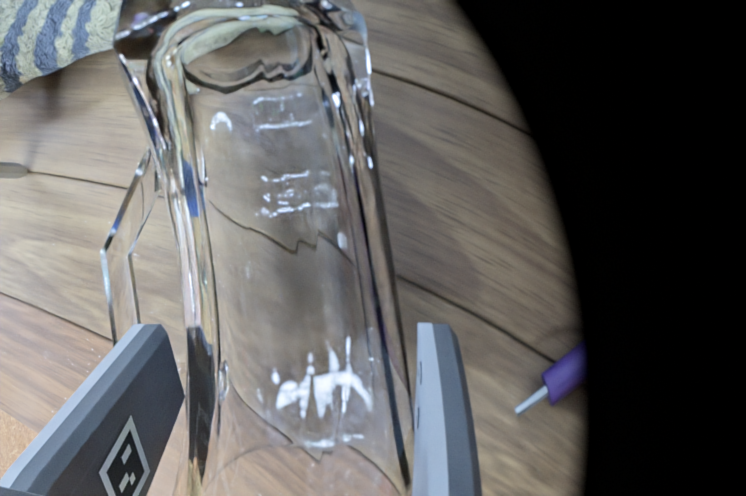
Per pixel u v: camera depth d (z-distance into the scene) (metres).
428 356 0.064
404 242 0.101
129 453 0.099
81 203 0.177
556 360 0.071
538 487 0.079
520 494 0.084
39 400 0.218
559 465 0.073
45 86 0.174
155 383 0.107
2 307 0.222
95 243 0.177
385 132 0.095
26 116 0.185
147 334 0.109
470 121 0.075
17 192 0.199
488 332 0.087
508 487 0.088
